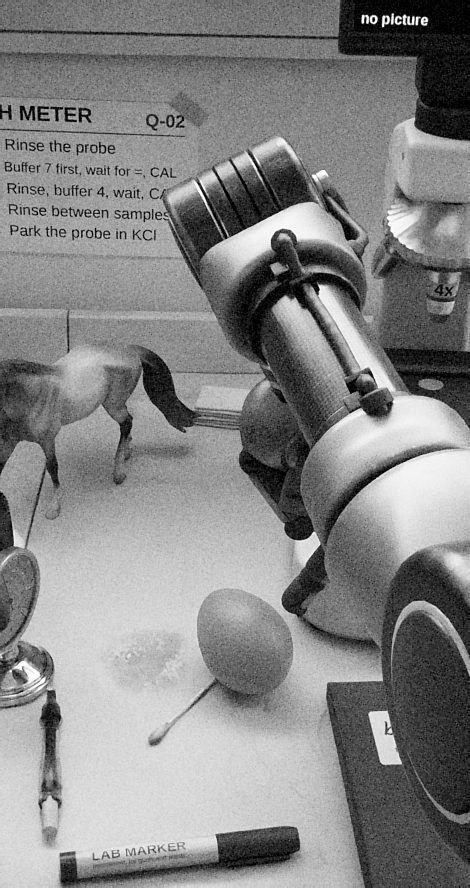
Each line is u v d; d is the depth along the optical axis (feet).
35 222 3.856
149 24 3.415
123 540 3.140
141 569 3.031
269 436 2.274
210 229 2.027
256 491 3.361
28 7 3.394
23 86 3.648
